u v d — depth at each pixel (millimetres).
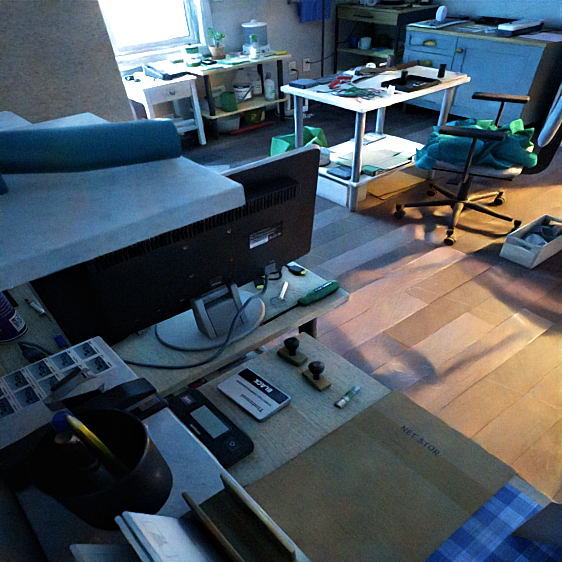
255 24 3291
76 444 318
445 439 700
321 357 846
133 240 270
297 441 711
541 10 3104
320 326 1864
